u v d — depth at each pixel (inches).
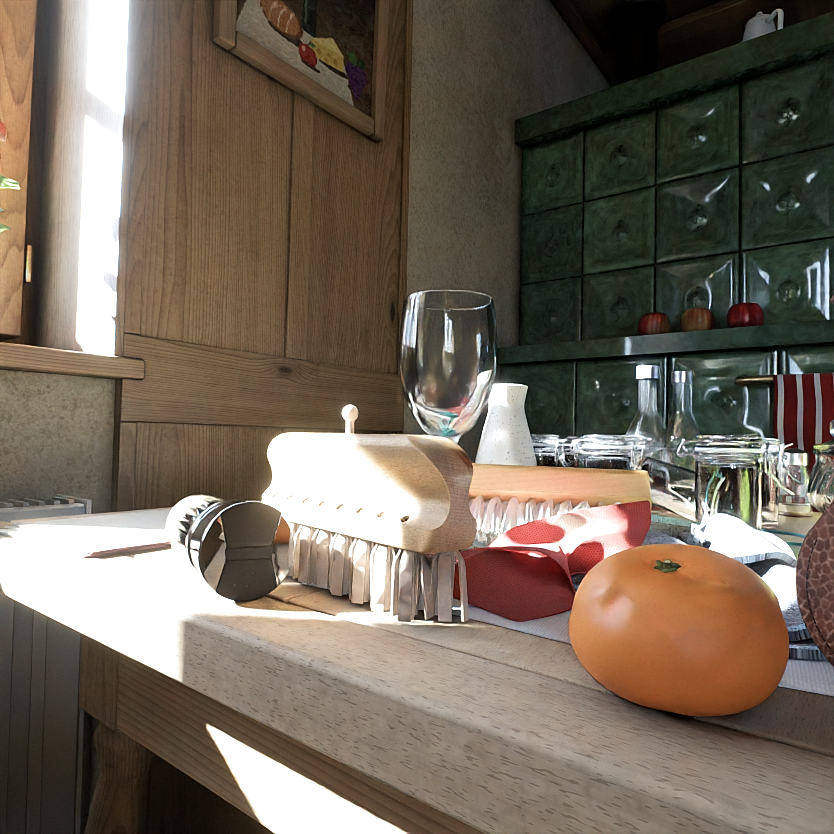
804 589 8.06
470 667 8.86
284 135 41.70
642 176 62.04
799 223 53.38
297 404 42.31
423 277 55.65
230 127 38.18
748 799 5.69
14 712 25.08
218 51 37.47
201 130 36.52
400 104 51.98
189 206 35.89
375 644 9.76
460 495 10.66
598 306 64.59
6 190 36.39
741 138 56.34
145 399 33.45
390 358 50.88
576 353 59.84
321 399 44.16
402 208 51.85
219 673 10.40
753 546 12.28
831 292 51.48
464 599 10.98
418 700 7.85
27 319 39.34
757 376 48.63
